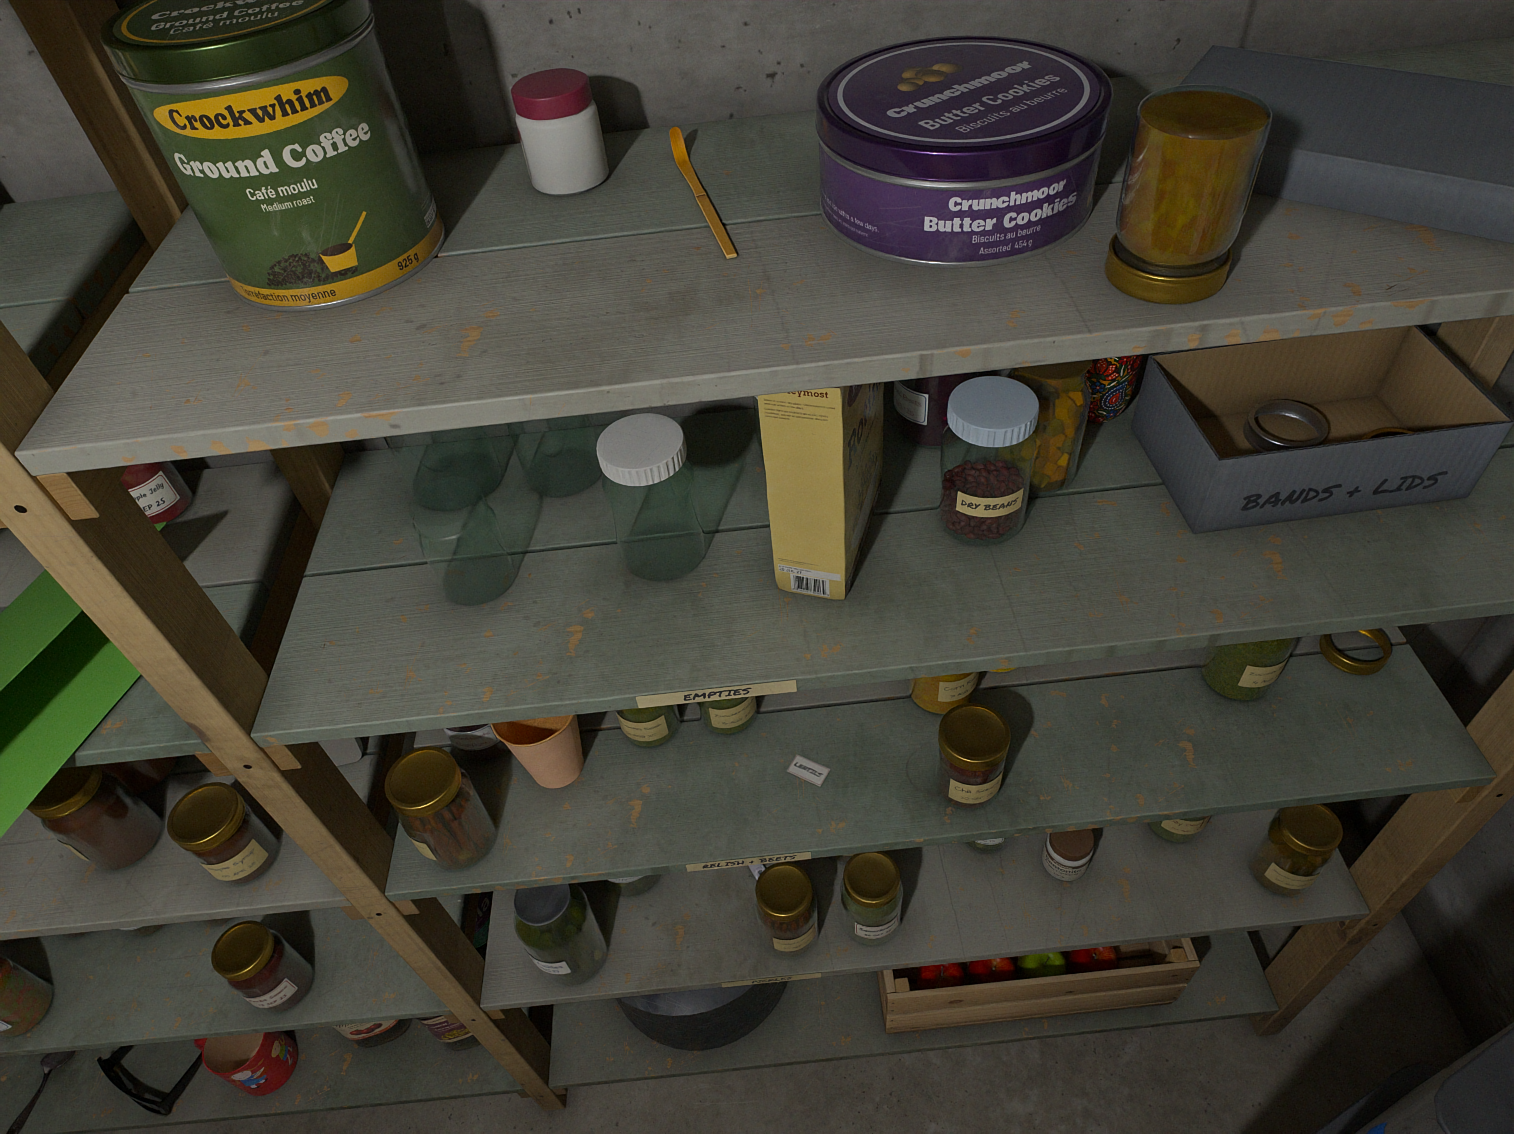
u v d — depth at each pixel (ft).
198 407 1.889
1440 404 2.835
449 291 2.112
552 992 4.111
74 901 3.348
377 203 2.031
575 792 3.489
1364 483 2.694
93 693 2.688
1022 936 4.114
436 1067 5.089
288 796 2.775
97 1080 5.172
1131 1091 5.130
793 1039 5.046
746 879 4.388
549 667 2.634
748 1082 5.313
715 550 2.886
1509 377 3.535
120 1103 5.083
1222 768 3.348
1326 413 3.069
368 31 1.911
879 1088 5.240
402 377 1.902
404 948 3.594
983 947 4.096
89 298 2.296
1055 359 1.854
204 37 1.744
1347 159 1.985
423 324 2.029
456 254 2.236
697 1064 5.000
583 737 3.648
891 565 2.788
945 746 3.119
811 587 2.703
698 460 3.171
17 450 1.841
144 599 2.190
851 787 3.415
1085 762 3.407
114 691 2.685
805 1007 5.151
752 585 2.779
